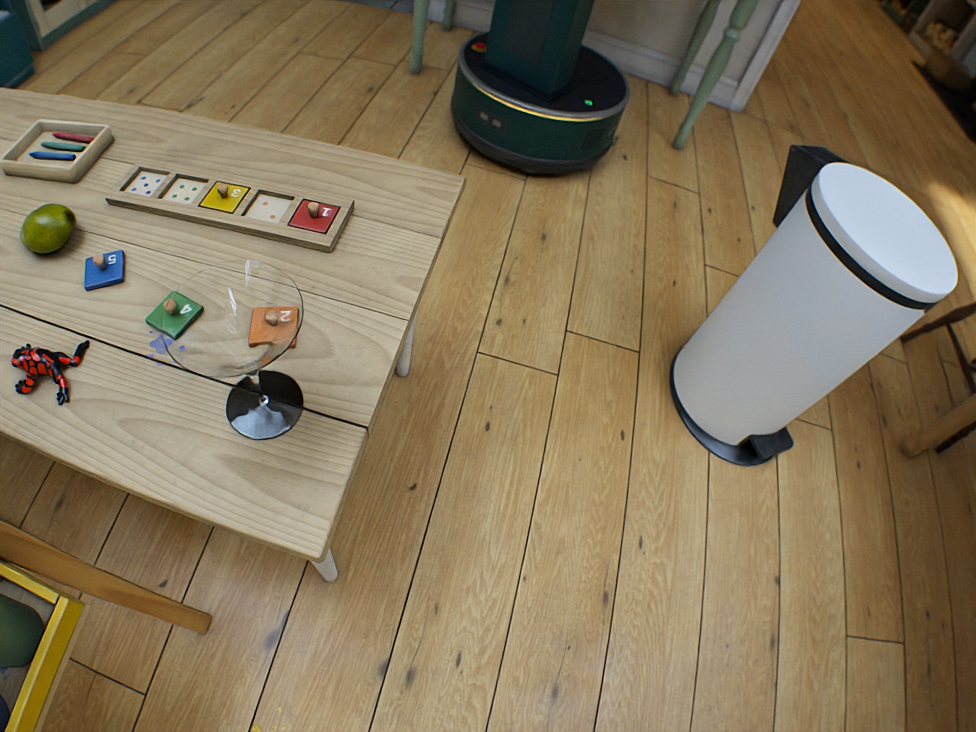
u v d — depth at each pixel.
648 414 1.193
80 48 1.703
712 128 1.951
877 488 1.179
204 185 0.676
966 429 1.187
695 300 1.410
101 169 0.677
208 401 0.523
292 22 1.933
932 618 1.006
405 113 1.662
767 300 0.902
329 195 0.685
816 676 0.915
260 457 0.502
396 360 0.604
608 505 1.063
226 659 0.804
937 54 3.236
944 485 1.218
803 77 2.523
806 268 0.804
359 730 0.781
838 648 0.951
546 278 1.361
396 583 0.923
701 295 1.424
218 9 1.949
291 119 1.571
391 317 0.612
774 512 1.106
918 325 1.554
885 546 1.095
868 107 2.531
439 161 1.550
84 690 0.723
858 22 3.705
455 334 1.227
